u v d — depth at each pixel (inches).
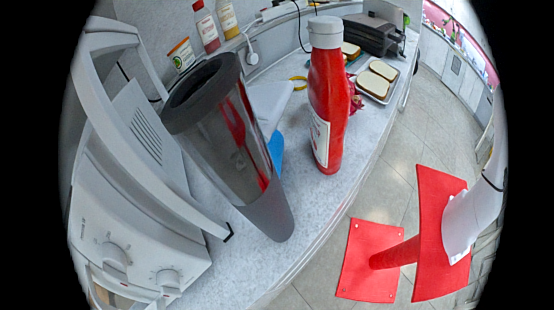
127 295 2.86
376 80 13.63
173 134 2.10
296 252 8.20
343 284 30.59
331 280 32.38
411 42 21.24
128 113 5.51
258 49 17.29
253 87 12.27
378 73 14.37
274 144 10.05
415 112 51.81
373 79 13.79
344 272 32.17
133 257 3.24
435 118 46.67
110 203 2.27
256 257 8.48
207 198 11.46
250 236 9.25
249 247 8.88
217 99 2.08
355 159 10.33
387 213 36.63
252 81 19.44
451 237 5.99
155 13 9.02
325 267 34.60
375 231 34.99
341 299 28.95
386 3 16.25
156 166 4.40
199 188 12.18
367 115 12.16
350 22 16.97
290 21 18.48
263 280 7.67
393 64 16.12
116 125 2.27
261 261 8.30
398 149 45.65
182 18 12.66
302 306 30.41
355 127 11.78
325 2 21.81
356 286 29.24
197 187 12.29
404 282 24.51
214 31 14.36
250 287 7.53
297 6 17.24
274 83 11.43
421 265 7.52
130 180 4.12
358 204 40.85
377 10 19.02
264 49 18.52
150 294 4.54
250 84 19.11
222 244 9.26
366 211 39.09
